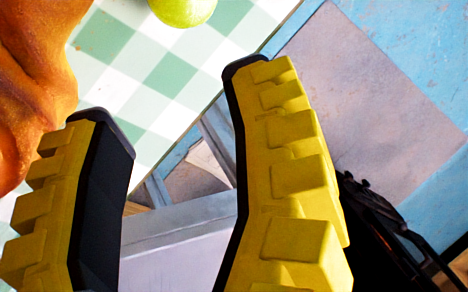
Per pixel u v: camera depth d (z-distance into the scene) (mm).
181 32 227
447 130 1994
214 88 255
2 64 157
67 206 126
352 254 1411
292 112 126
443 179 2237
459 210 2496
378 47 1556
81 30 208
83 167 136
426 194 2261
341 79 1573
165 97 246
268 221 102
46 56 166
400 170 2041
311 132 114
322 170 106
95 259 123
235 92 135
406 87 1725
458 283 1581
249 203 109
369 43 1524
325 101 1607
